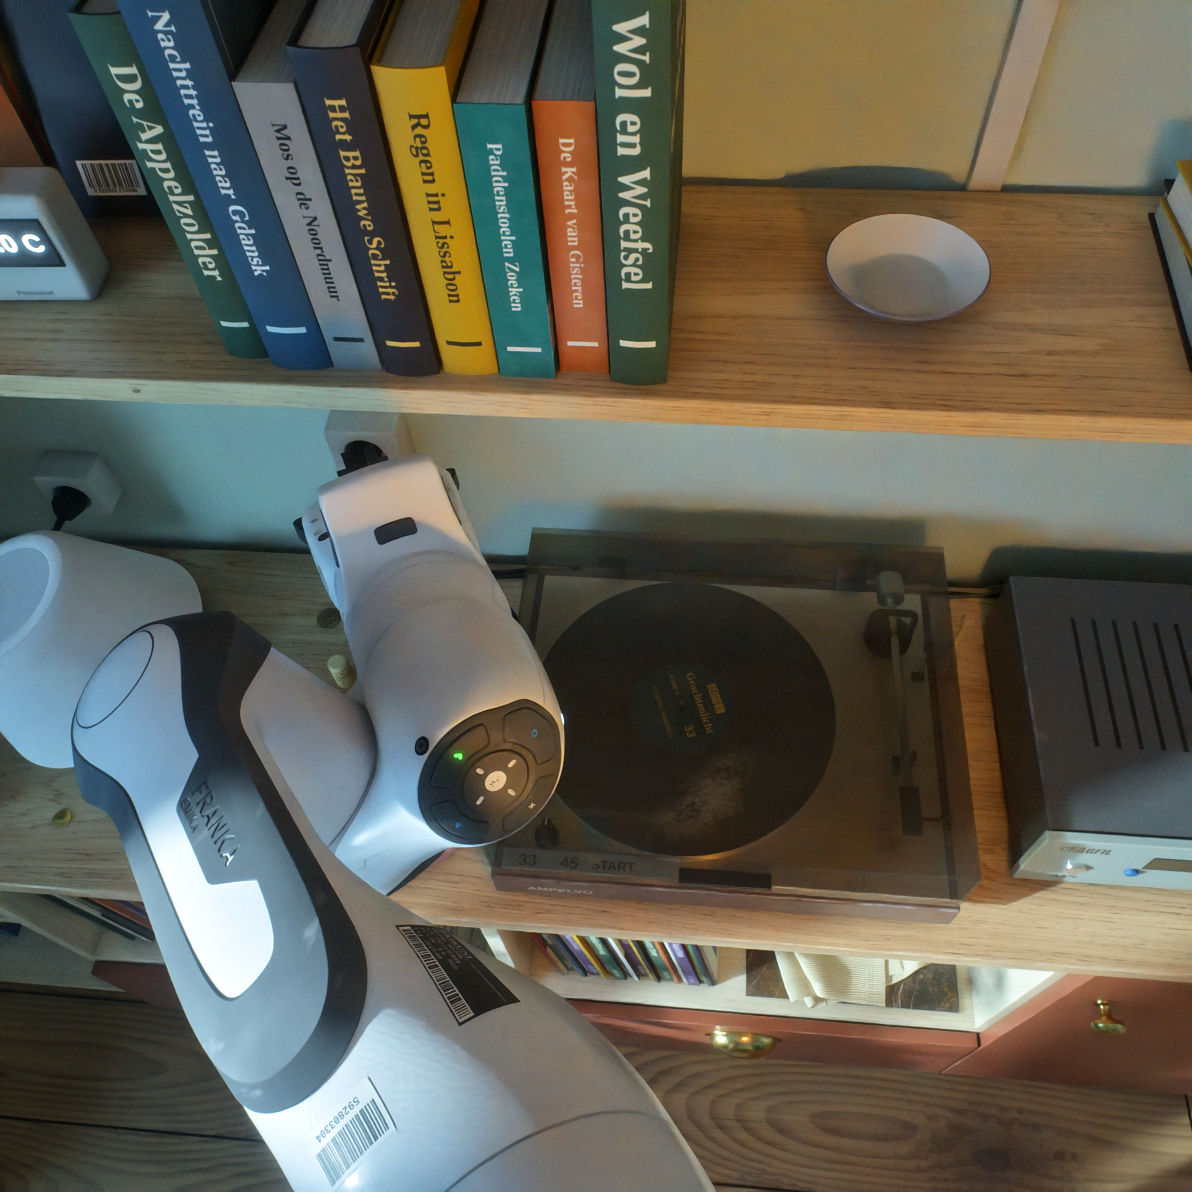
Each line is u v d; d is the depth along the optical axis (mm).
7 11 664
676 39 527
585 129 518
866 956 967
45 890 1017
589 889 945
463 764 435
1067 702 963
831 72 703
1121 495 1046
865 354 663
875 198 753
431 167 536
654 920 974
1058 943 951
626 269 578
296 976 312
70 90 696
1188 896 972
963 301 660
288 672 466
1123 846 884
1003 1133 1511
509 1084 298
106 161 729
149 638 443
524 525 1177
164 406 1054
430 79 496
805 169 766
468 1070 301
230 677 427
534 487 1116
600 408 656
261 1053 306
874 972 1331
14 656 742
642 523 1155
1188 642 995
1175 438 635
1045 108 711
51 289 704
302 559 1227
